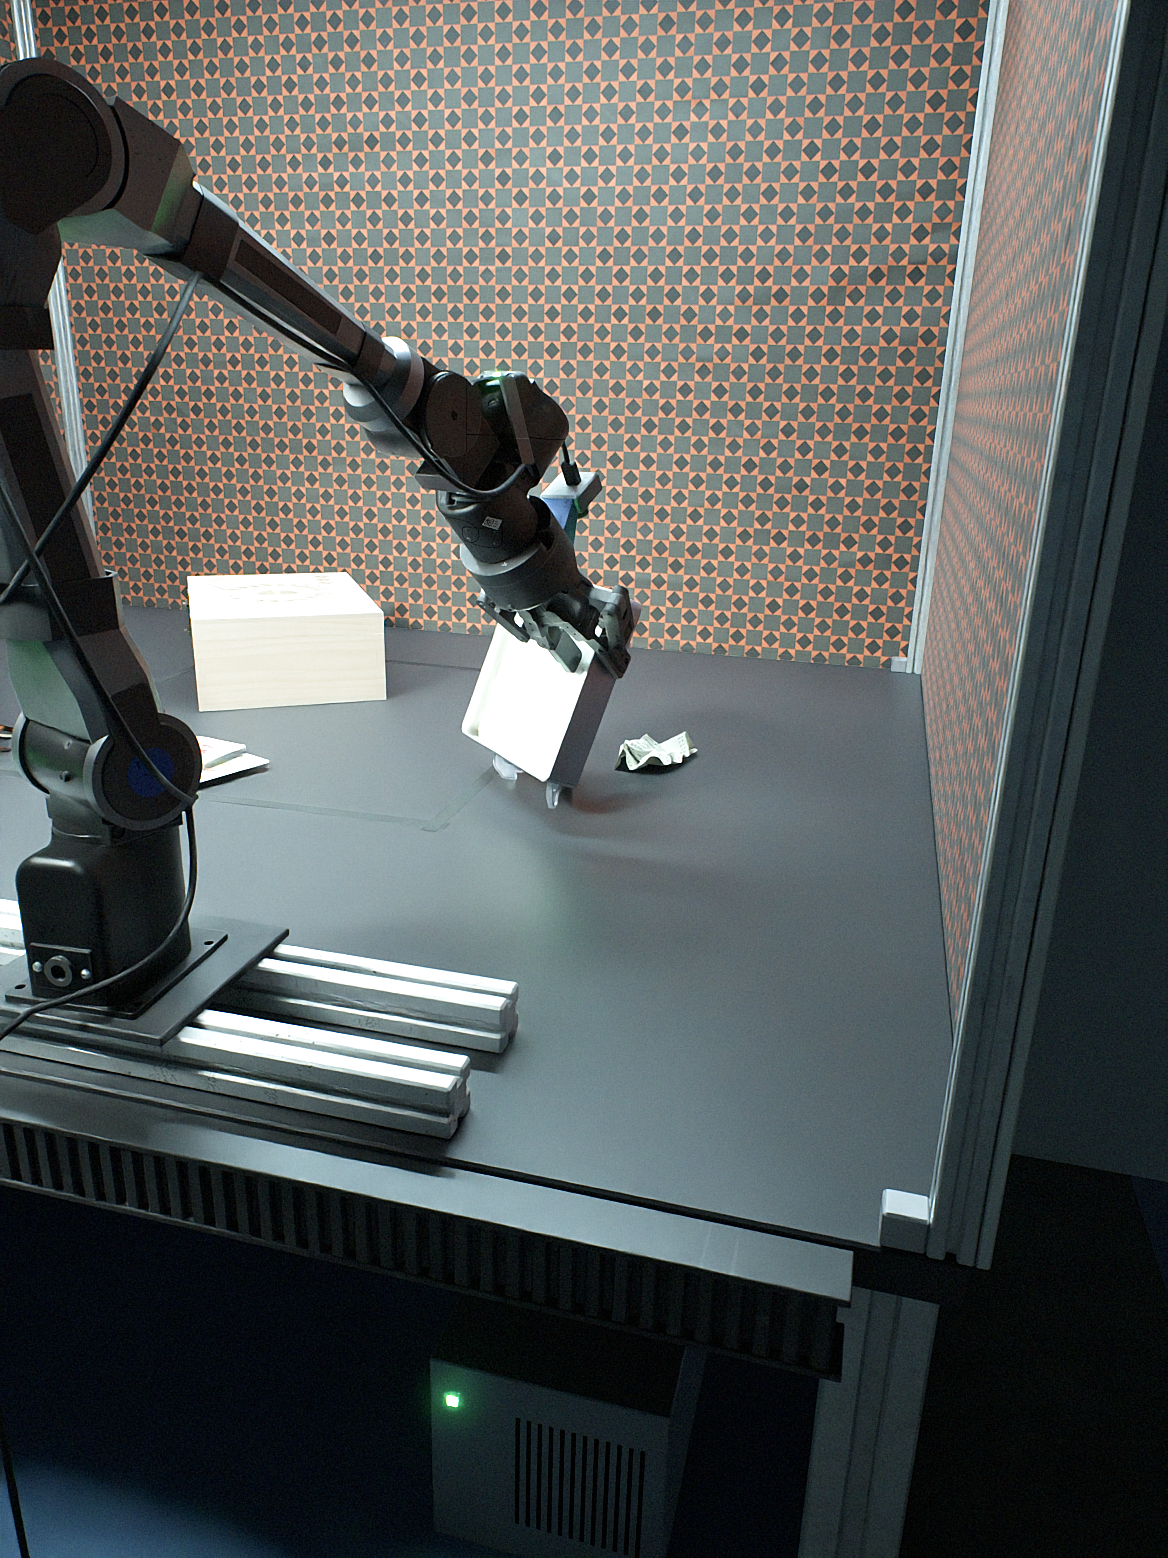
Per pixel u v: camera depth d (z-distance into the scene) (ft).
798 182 4.475
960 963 2.108
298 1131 1.787
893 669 4.916
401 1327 4.048
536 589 2.607
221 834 2.943
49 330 1.595
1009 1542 4.143
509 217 4.809
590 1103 1.867
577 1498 3.127
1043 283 2.014
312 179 4.981
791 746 3.823
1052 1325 5.120
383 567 5.476
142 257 5.306
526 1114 1.835
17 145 1.476
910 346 4.552
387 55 4.736
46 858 1.810
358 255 5.032
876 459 4.721
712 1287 1.541
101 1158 1.785
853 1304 1.646
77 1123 1.799
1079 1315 5.181
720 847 2.946
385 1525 3.346
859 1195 1.669
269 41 4.846
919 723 4.139
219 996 2.125
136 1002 1.890
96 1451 3.554
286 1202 1.707
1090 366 1.161
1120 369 1.153
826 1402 1.716
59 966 1.857
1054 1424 4.625
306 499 5.471
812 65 4.337
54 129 1.510
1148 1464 4.464
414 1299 4.174
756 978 2.285
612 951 2.380
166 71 5.003
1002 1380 4.825
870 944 2.441
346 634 4.127
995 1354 4.955
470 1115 1.828
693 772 3.530
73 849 1.840
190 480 5.607
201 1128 1.795
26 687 1.837
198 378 5.423
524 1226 1.602
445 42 4.660
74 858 1.808
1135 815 5.520
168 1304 4.123
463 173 4.803
